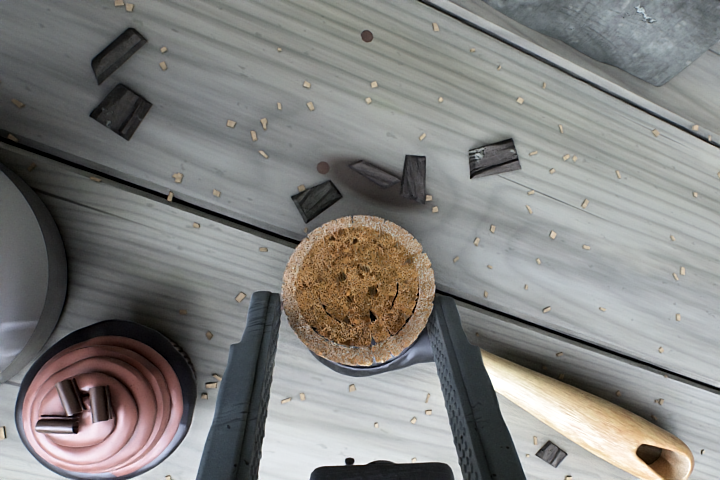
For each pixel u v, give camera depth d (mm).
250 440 138
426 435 255
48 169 214
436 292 276
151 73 224
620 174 283
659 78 275
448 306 204
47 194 214
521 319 275
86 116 218
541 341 271
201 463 130
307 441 240
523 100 268
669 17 240
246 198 234
